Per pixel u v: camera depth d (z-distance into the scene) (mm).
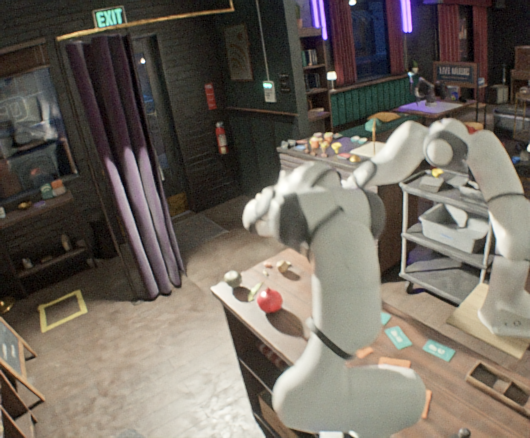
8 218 3131
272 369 1593
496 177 889
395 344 1098
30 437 1766
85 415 2039
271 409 1661
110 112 2452
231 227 4066
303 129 3455
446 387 919
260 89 3701
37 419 2016
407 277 2562
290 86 3304
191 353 2451
